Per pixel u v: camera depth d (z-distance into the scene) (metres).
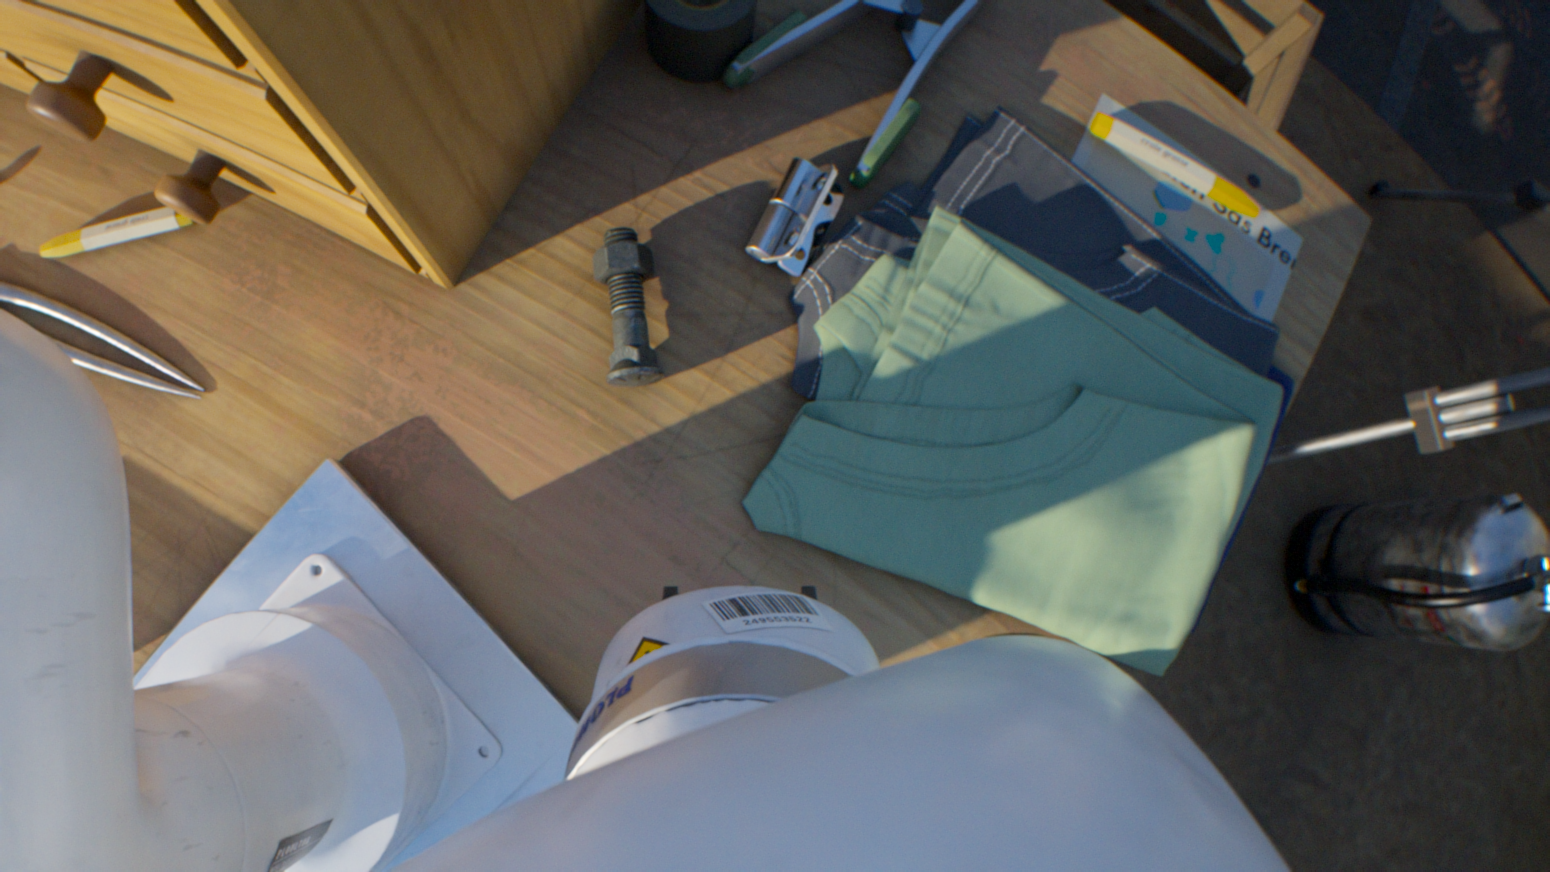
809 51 0.364
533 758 0.432
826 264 0.374
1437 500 0.776
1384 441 0.997
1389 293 0.951
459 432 0.425
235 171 0.373
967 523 0.375
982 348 0.355
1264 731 1.108
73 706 0.187
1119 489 0.349
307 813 0.323
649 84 0.380
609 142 0.389
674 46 0.349
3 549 0.169
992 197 0.354
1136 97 0.336
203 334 0.438
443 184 0.337
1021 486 0.359
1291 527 1.054
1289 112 0.932
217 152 0.348
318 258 0.422
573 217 0.398
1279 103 0.725
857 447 0.377
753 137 0.377
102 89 0.332
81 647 0.187
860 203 0.374
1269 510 1.058
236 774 0.273
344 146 0.263
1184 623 0.355
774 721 0.053
